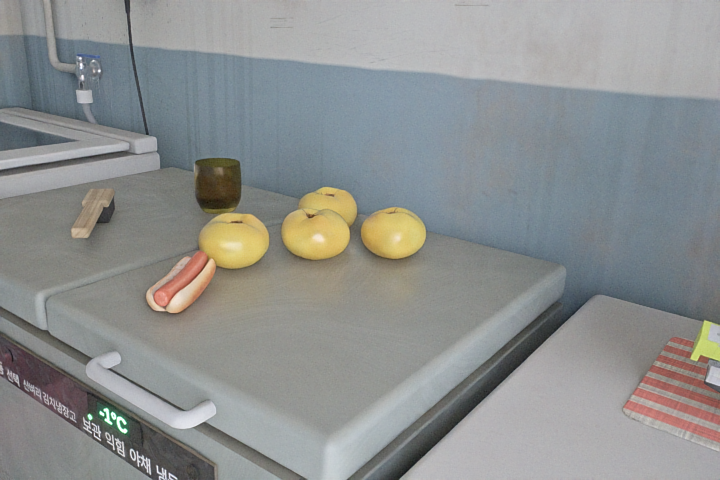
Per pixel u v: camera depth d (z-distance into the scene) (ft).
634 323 2.745
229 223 2.802
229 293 2.640
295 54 4.076
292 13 4.012
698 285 2.986
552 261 3.384
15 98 5.987
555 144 3.226
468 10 3.329
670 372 2.352
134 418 2.300
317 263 2.996
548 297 2.958
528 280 2.901
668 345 2.552
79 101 5.299
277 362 2.135
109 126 5.456
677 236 2.989
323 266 2.963
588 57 3.034
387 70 3.703
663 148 2.935
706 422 2.061
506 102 3.325
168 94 4.901
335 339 2.302
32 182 4.091
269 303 2.564
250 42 4.278
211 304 2.535
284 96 4.214
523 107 3.278
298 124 4.200
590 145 3.125
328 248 2.926
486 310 2.583
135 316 2.411
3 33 5.778
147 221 3.483
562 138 3.198
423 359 2.192
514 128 3.333
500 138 3.392
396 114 3.738
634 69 2.928
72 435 2.671
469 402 2.461
